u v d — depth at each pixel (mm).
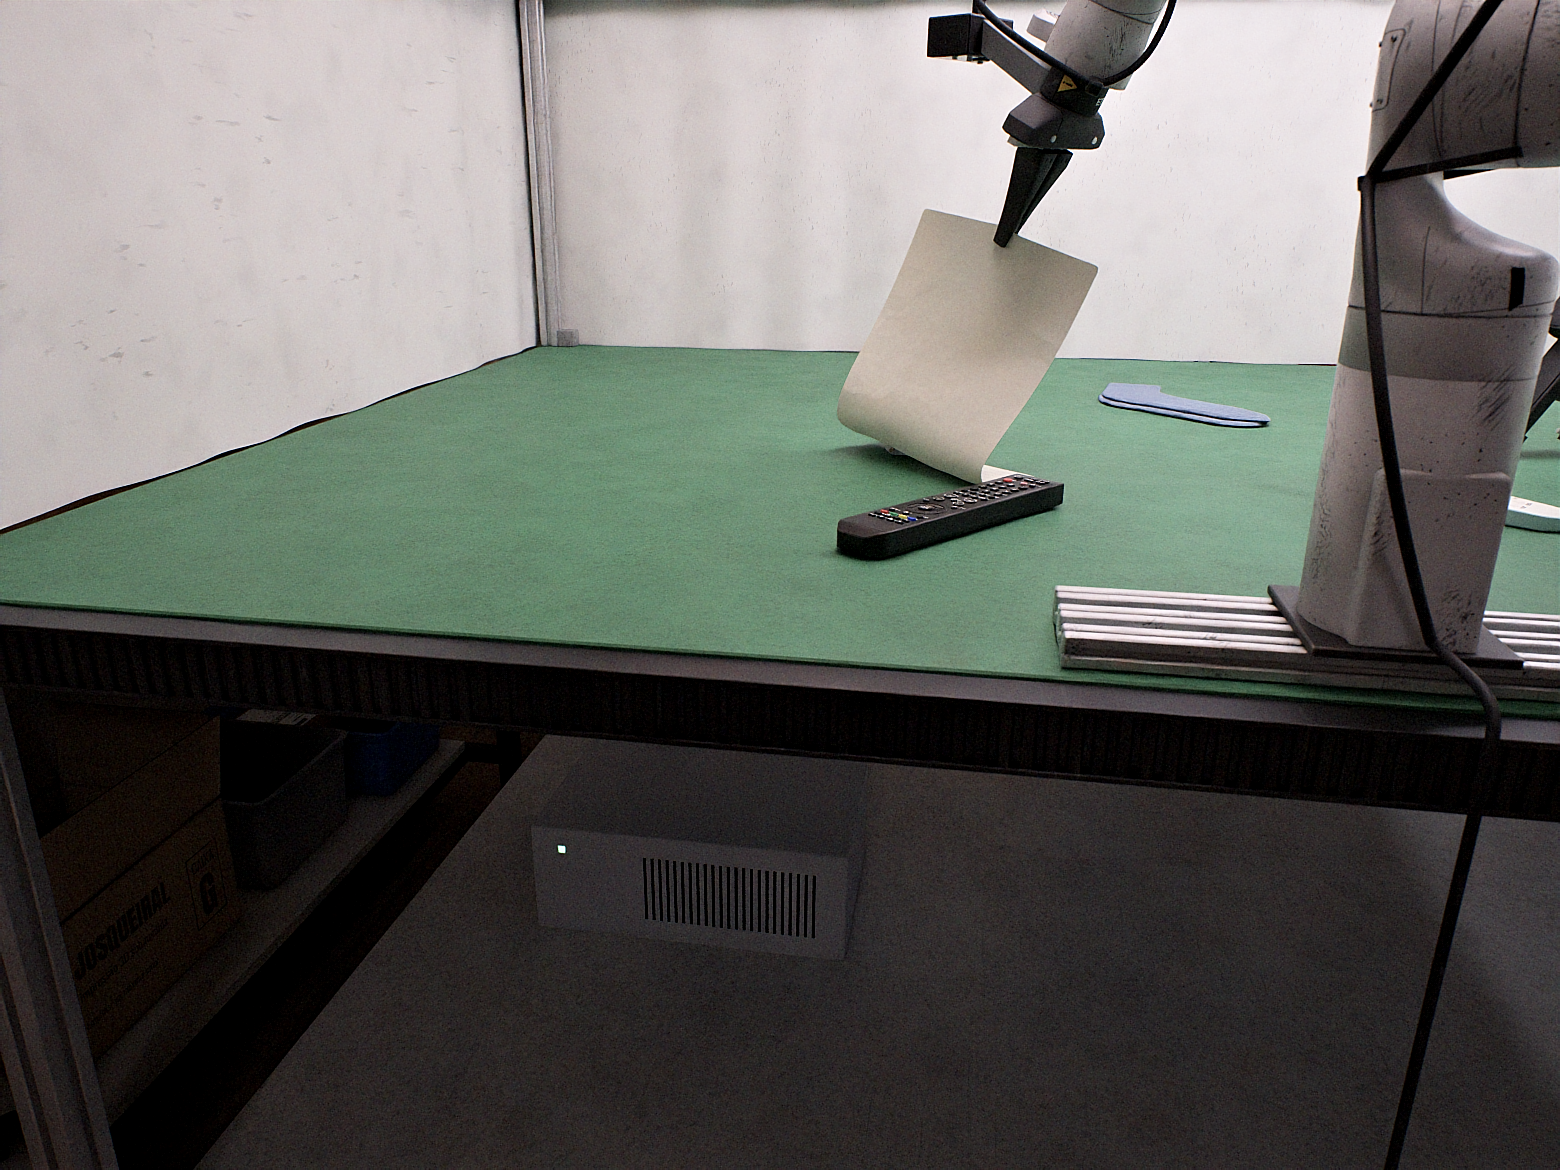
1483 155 522
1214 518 930
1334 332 1752
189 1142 1459
